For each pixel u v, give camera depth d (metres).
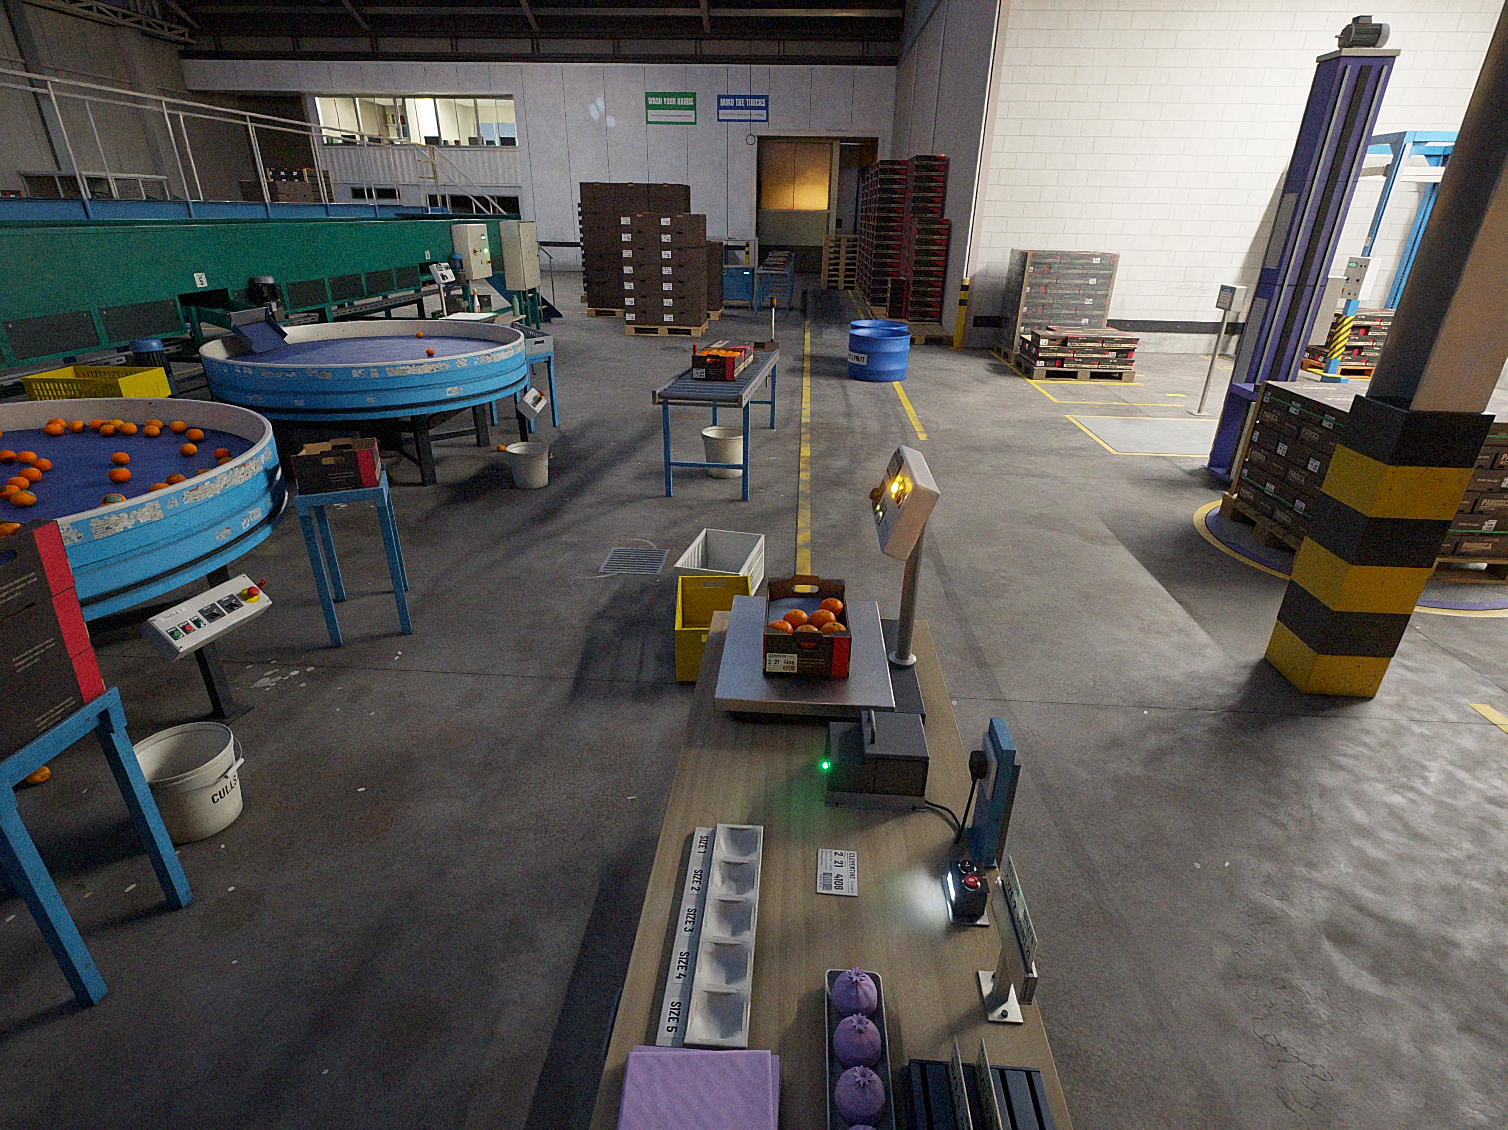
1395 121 9.945
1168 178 10.377
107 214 6.900
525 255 10.873
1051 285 9.879
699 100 21.839
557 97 22.029
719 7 21.132
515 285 10.903
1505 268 2.502
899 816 1.476
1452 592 4.090
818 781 1.563
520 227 10.640
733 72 21.500
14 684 1.618
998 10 9.714
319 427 5.237
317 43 22.114
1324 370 9.345
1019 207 10.637
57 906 1.760
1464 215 2.649
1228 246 10.679
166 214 7.533
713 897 1.265
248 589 2.809
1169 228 10.630
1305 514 4.292
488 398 5.235
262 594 2.878
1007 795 1.346
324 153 23.560
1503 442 3.904
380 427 5.210
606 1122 0.972
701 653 3.130
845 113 21.748
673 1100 0.975
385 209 11.419
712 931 1.215
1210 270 10.821
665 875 1.335
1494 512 4.059
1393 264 10.644
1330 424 4.138
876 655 1.852
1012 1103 0.955
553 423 6.896
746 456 5.079
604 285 13.806
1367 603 2.999
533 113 22.238
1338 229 5.148
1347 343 9.563
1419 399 2.690
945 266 12.742
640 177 22.769
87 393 4.122
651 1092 0.983
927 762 1.452
